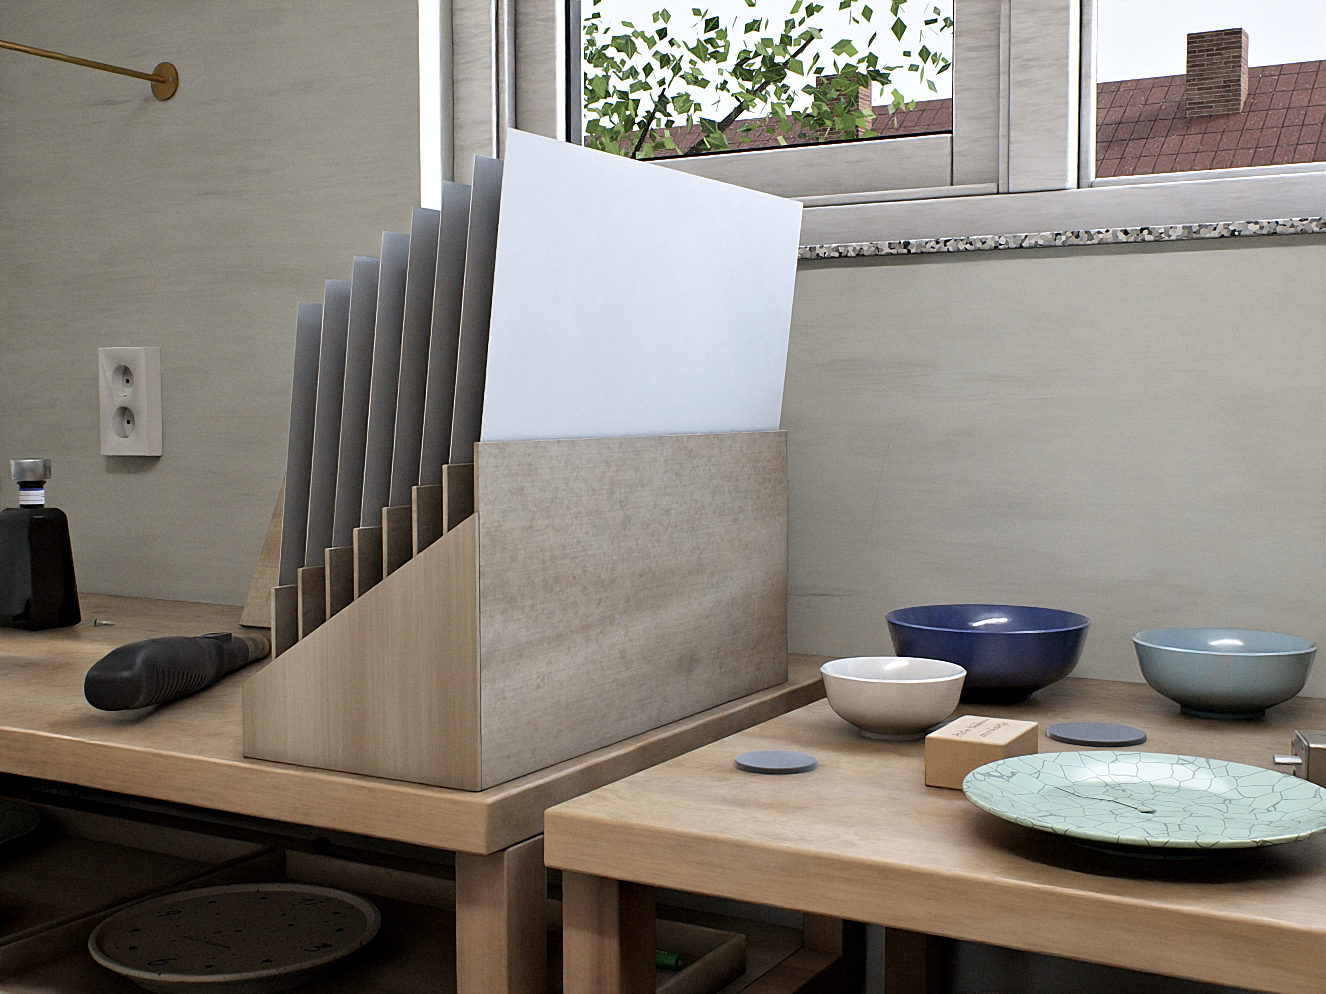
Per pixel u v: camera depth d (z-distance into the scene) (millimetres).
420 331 1005
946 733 982
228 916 1435
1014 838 861
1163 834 822
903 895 814
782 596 1333
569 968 946
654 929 965
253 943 1363
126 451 1910
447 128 1733
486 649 969
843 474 1468
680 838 879
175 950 1346
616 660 1102
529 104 1723
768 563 1308
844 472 1467
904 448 1436
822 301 1469
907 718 1089
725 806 931
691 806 931
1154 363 1321
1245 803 885
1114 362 1338
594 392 1069
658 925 1415
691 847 876
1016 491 1386
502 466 978
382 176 1722
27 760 1154
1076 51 1412
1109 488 1345
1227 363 1292
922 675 1169
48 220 1994
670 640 1168
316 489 1041
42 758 1146
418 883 1552
